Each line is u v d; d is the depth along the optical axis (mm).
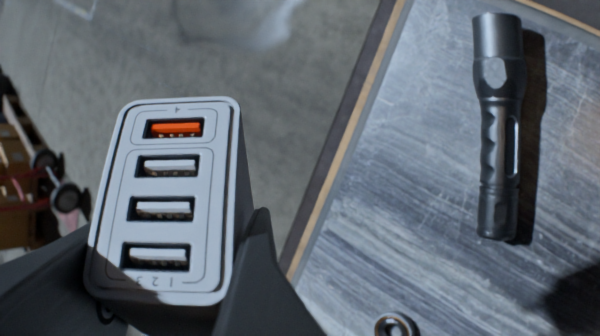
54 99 2450
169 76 1637
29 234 2565
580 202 212
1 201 2302
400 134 281
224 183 80
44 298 57
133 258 72
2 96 3150
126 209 75
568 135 215
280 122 1306
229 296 56
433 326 269
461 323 257
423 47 267
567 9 801
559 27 216
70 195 2094
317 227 328
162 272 69
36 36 2768
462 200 257
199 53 1523
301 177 1268
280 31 1294
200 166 82
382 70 290
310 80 1235
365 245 299
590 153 207
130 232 73
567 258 216
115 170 80
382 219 291
